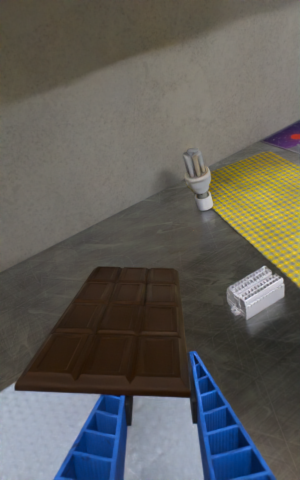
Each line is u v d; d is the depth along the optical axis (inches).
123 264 23.59
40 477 14.38
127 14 23.15
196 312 19.41
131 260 23.76
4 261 25.80
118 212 28.62
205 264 22.17
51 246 26.71
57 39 21.60
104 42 23.11
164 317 8.47
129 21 23.39
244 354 16.96
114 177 27.70
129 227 26.72
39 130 23.25
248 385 15.78
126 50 24.07
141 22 23.83
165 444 14.44
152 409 15.73
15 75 21.22
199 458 13.92
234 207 26.06
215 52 27.80
